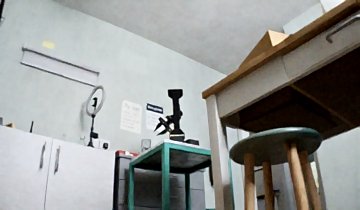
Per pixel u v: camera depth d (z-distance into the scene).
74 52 2.425
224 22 2.867
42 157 1.524
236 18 2.812
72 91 2.268
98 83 2.464
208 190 2.765
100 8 2.630
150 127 2.634
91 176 1.674
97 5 2.591
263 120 1.013
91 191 1.633
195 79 3.329
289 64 0.783
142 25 2.885
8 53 2.007
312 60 0.717
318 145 0.704
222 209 0.840
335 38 0.666
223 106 0.979
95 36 2.648
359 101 0.894
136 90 2.707
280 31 2.977
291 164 0.632
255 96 0.866
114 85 2.567
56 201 1.472
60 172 1.559
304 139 0.653
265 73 0.854
